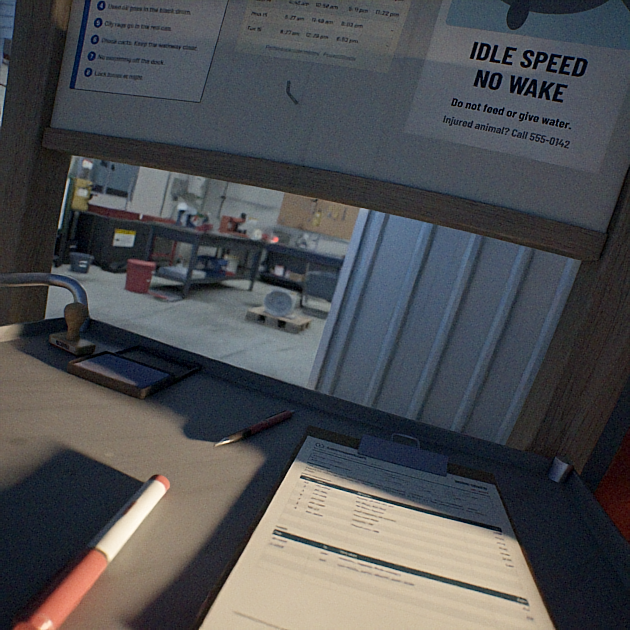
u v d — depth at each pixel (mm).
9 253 694
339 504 337
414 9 503
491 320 2056
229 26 565
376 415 536
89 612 193
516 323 2028
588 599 281
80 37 626
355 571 261
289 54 551
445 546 307
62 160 716
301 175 563
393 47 517
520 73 485
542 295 1978
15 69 638
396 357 2199
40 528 236
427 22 502
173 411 441
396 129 533
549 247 502
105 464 318
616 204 484
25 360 463
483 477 443
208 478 337
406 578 264
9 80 644
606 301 479
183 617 203
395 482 394
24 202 674
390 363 2208
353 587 247
